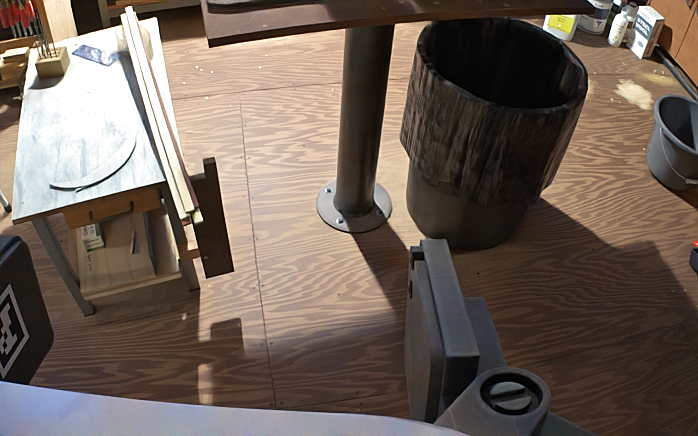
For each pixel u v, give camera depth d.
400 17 0.996
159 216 1.537
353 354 1.451
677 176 1.836
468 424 0.073
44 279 1.520
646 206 1.848
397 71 2.226
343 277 1.600
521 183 1.405
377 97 1.397
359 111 1.422
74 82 1.385
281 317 1.507
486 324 0.102
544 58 1.508
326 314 1.522
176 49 2.265
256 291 1.554
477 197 1.446
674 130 1.989
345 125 1.482
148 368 1.380
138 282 1.402
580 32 2.576
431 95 1.332
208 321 1.484
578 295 1.598
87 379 1.340
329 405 1.357
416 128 1.454
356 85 1.364
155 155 1.222
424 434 0.054
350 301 1.552
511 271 1.643
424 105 1.378
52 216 1.671
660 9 2.412
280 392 1.371
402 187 1.829
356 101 1.401
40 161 1.195
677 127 1.977
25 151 1.214
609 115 2.160
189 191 1.151
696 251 1.684
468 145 1.328
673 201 1.874
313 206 1.758
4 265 0.108
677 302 1.592
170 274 1.424
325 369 1.419
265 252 1.639
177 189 1.152
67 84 1.379
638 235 1.759
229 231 1.679
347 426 0.054
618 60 2.448
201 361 1.408
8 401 0.053
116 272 1.396
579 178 1.910
